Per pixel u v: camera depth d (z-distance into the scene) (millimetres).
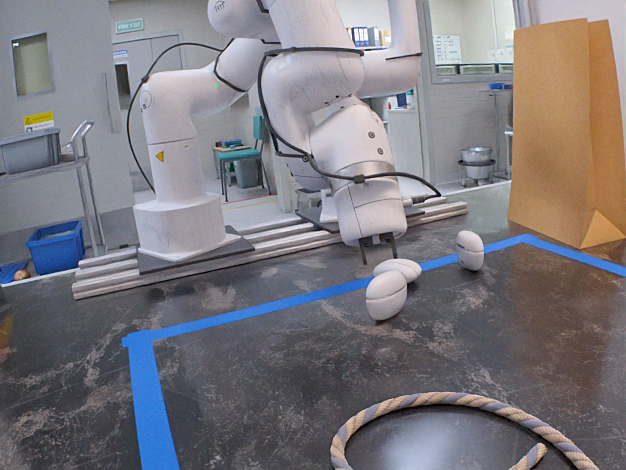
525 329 462
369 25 7310
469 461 300
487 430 328
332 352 471
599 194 666
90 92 3421
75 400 416
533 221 767
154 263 726
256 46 727
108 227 3691
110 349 517
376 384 409
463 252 626
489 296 548
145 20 6141
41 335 564
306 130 585
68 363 489
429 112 4581
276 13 547
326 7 537
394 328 504
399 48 786
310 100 564
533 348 425
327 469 313
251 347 498
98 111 3477
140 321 586
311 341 498
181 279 724
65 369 476
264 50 726
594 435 296
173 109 708
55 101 3335
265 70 576
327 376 430
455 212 896
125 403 410
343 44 540
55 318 616
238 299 627
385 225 527
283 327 536
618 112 621
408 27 771
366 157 536
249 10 579
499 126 4935
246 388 424
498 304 525
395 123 5297
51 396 423
